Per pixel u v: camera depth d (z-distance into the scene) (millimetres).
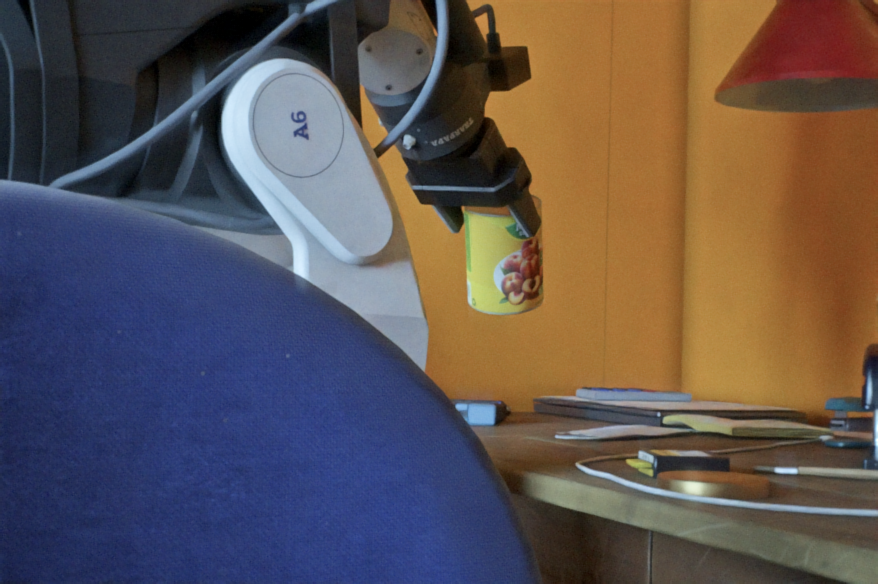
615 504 895
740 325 1880
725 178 1926
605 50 1956
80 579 460
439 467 536
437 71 830
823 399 1718
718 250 1934
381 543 519
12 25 744
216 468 489
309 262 829
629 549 1053
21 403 449
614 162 1958
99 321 467
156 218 500
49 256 461
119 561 468
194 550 483
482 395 1855
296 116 814
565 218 1920
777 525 755
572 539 1136
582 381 1927
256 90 798
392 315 866
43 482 453
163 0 786
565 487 958
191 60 814
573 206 1926
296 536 503
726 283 1913
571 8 1931
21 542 448
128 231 485
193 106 791
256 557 495
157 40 784
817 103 1317
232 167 815
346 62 865
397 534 522
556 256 1912
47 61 742
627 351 1962
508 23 1885
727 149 1925
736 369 1884
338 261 841
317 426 510
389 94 1065
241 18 952
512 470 1039
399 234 870
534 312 1894
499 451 1191
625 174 1966
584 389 1799
